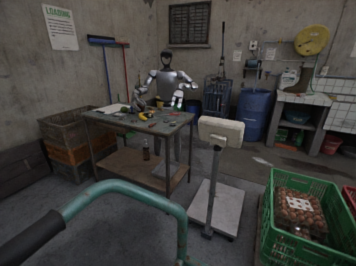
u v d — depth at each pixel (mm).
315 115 2424
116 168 1703
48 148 1796
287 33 2477
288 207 1216
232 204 1473
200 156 2349
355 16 2134
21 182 1683
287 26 2450
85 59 2136
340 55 2314
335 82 2423
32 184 1799
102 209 1526
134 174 1623
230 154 2399
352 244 913
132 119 1406
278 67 2665
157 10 3181
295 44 2343
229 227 1275
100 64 2339
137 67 3009
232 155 2376
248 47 2749
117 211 1509
